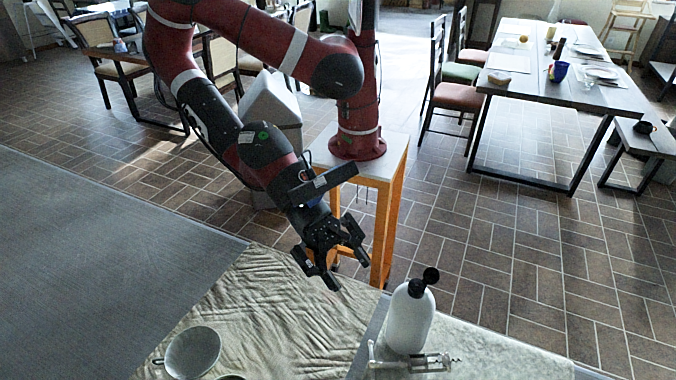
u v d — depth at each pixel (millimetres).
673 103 3787
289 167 576
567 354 1509
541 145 3005
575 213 2276
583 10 4766
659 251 1996
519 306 1711
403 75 4453
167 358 559
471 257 1974
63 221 882
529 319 1652
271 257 783
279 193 597
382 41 5835
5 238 831
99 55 2750
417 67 4717
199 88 764
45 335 627
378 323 653
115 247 809
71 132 3228
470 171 2640
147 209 921
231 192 2469
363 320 656
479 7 5310
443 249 2025
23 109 3678
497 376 567
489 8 5260
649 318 1643
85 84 4272
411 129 3243
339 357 598
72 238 832
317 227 606
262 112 1884
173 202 2379
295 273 747
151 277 739
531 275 1866
